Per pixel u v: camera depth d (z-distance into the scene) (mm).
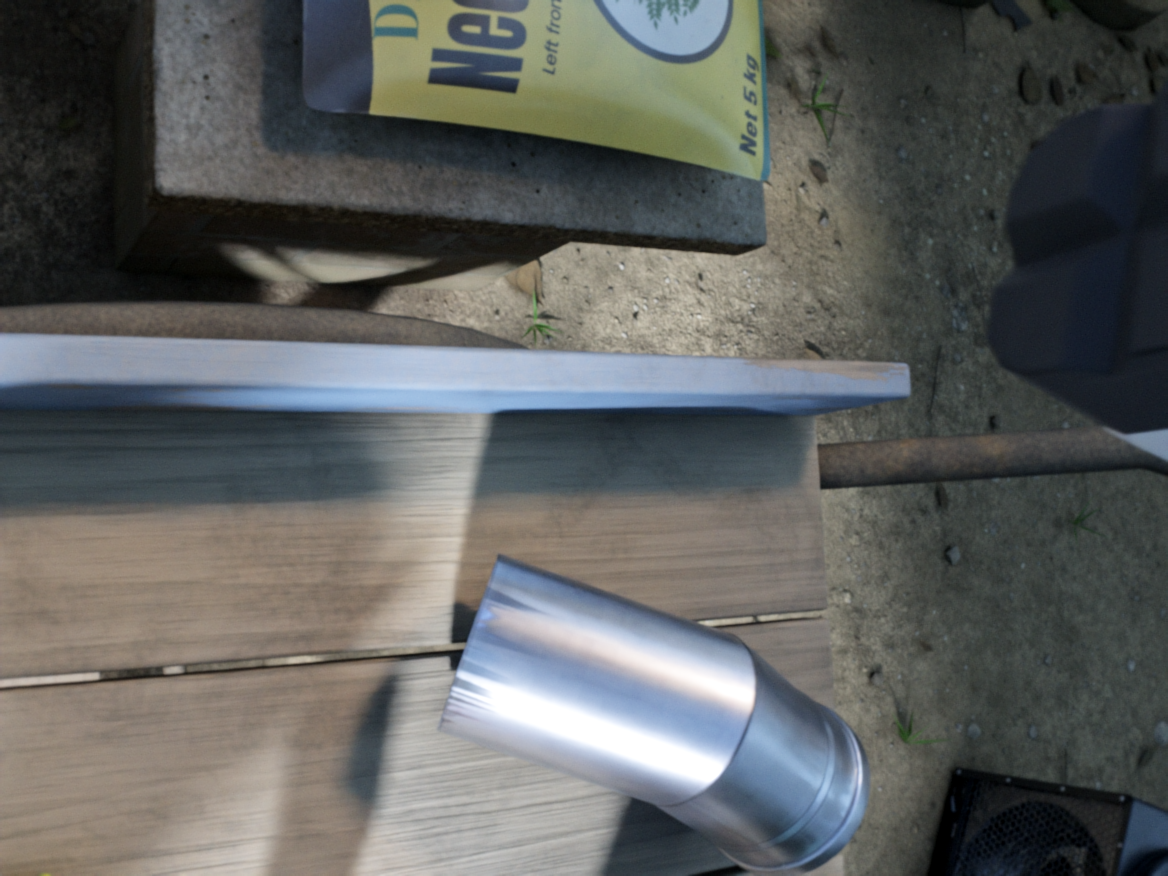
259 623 539
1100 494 1944
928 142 1841
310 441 558
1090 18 2062
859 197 1764
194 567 528
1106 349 70
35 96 1243
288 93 863
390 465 575
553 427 618
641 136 927
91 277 1252
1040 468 692
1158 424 74
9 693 488
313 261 1265
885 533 1722
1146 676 1959
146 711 512
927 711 1728
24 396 462
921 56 1853
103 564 511
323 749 546
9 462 497
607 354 548
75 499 508
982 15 1928
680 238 1014
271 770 534
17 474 498
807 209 1714
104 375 446
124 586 514
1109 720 1910
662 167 1008
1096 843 1548
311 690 546
